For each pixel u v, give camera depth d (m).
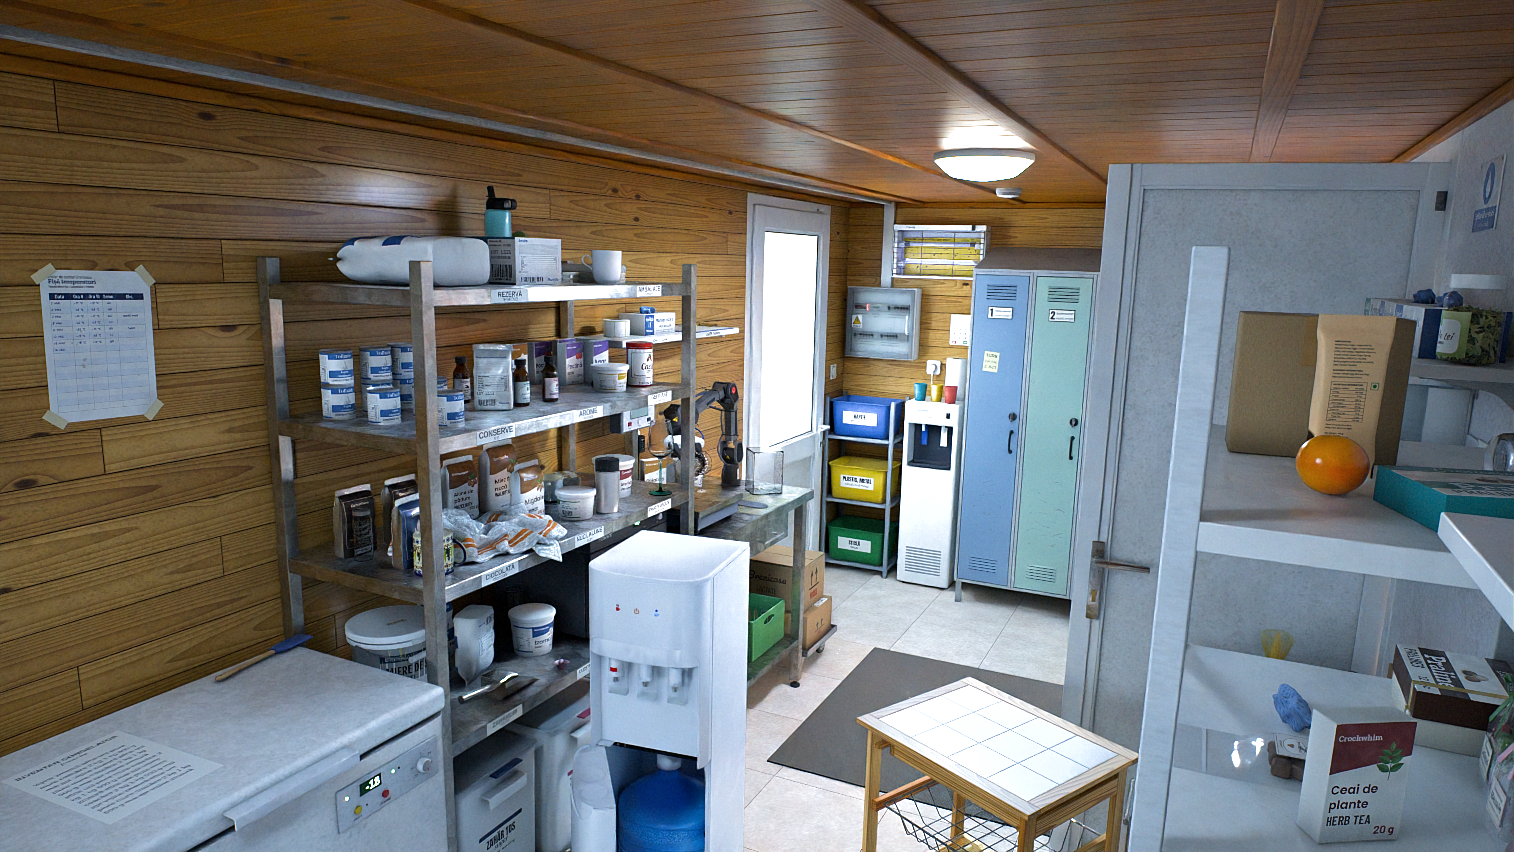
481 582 2.235
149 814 1.567
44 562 1.845
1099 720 2.529
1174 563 0.856
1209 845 0.937
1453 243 1.957
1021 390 4.783
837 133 2.559
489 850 2.384
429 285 1.994
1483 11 1.202
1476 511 0.807
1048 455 4.774
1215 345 0.814
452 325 2.774
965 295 5.305
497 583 2.922
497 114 2.255
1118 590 2.457
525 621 2.655
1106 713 2.520
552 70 1.775
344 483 2.482
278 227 2.233
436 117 2.314
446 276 2.152
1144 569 2.351
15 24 1.470
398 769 1.969
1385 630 2.196
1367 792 0.934
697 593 2.215
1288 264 2.198
